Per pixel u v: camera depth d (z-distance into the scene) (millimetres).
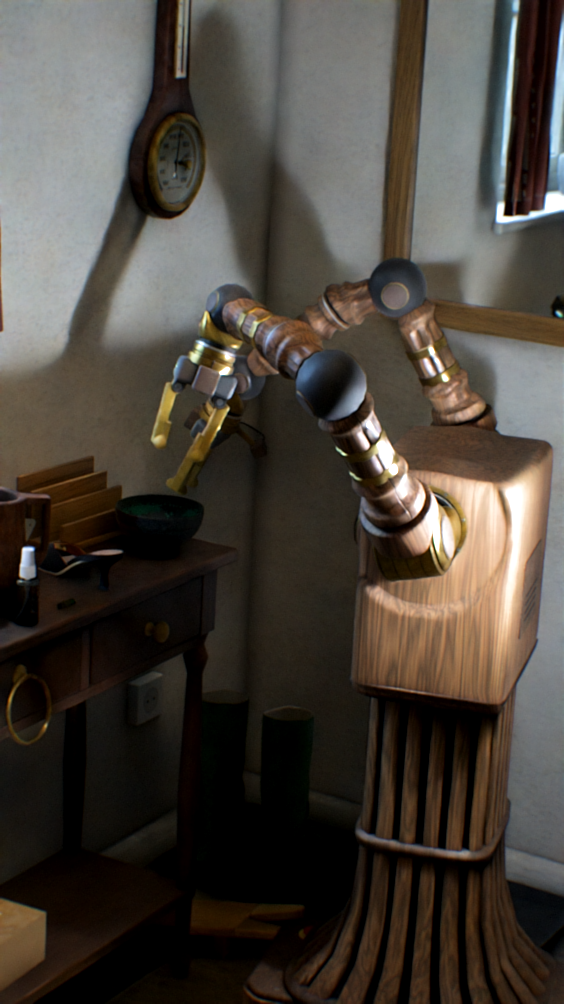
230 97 4045
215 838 4178
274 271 4272
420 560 2982
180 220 3974
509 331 3997
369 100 4086
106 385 3863
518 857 4234
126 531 3553
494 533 3082
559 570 4075
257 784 4527
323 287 4221
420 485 2950
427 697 3159
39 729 3878
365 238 4150
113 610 3339
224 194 4089
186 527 3540
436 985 3317
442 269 4059
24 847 3906
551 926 4089
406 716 3245
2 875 3861
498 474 3113
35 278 3621
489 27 3911
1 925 3431
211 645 4359
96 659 3372
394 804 3269
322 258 4209
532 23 3866
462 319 4042
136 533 3537
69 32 3579
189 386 4106
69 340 3739
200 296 4081
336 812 4435
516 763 4209
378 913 3310
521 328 3982
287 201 4225
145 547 3576
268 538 4408
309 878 4230
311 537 4353
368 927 3319
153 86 3809
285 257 4253
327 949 3381
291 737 4041
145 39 3771
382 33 4043
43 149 3575
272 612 4440
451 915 3279
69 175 3651
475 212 3999
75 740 3839
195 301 4069
